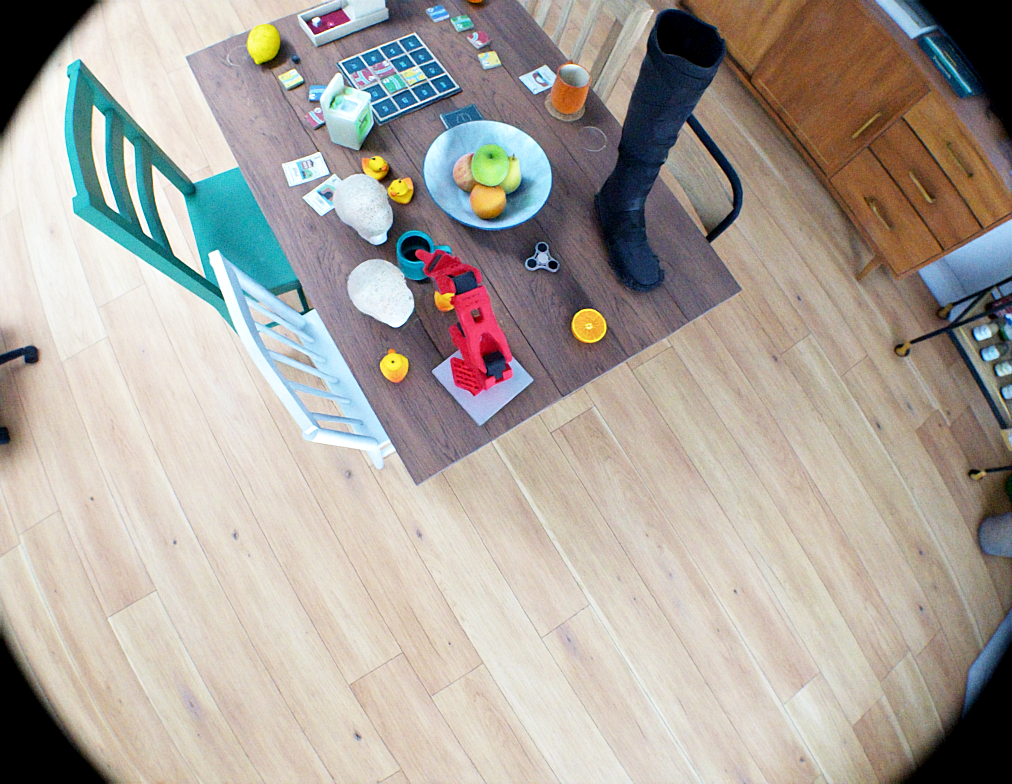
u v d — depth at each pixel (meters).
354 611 1.515
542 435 1.724
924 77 1.357
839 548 1.770
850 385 1.939
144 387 1.583
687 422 1.806
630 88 2.148
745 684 1.611
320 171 1.039
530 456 1.702
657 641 1.611
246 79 1.074
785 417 1.864
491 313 0.752
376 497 1.605
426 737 1.453
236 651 1.438
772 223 2.074
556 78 1.077
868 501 1.831
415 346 0.977
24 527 1.418
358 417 1.210
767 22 1.781
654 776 1.503
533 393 0.986
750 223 2.056
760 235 2.049
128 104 1.820
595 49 2.180
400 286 0.873
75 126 0.788
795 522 1.771
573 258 1.068
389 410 0.941
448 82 1.131
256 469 1.575
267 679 1.432
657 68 0.723
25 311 1.578
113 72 1.849
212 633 1.440
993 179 1.334
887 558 1.787
